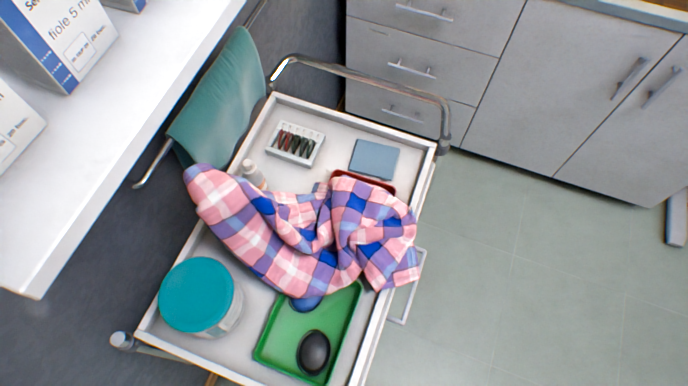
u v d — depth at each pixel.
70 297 0.638
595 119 1.332
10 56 0.288
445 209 1.701
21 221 0.266
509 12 1.132
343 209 0.718
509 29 1.175
